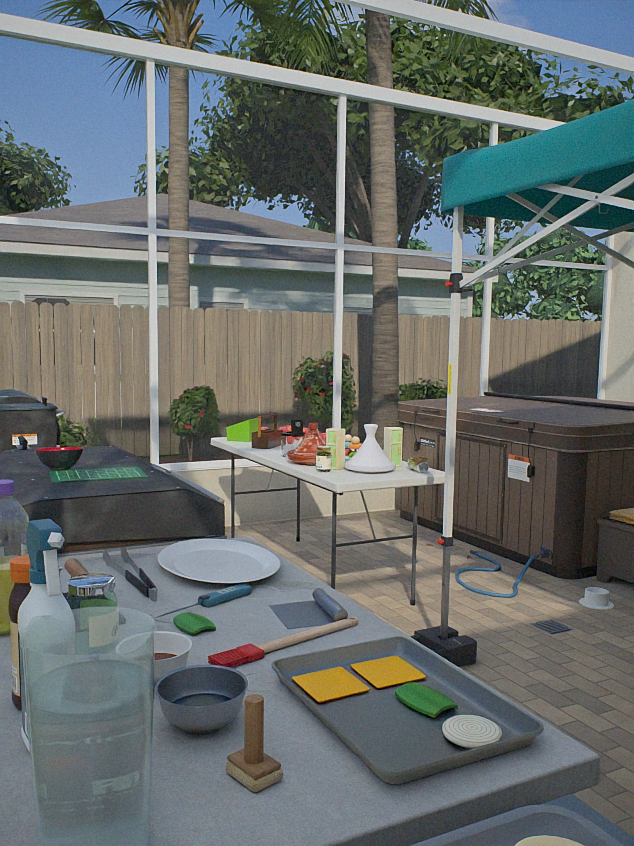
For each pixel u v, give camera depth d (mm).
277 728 969
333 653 1156
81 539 1744
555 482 4516
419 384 9892
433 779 860
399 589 4296
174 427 8483
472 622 3800
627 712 2885
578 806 813
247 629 1301
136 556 1732
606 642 3565
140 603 1423
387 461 3843
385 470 3795
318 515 6064
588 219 3553
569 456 4438
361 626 1322
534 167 2659
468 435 5236
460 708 1026
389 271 8124
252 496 5781
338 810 801
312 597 1469
